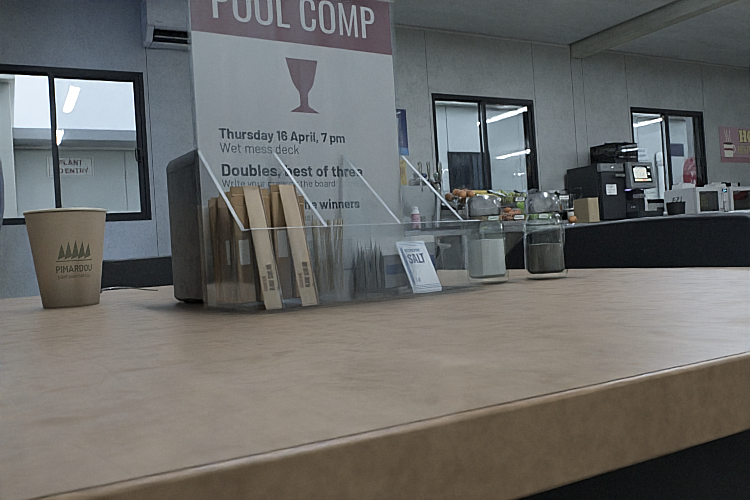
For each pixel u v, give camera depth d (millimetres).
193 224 645
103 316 571
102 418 181
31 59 4394
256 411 179
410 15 5573
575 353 236
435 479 158
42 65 4424
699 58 7539
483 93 6158
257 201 529
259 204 529
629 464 188
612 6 5653
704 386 204
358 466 148
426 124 5851
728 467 222
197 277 644
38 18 4421
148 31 4576
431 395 184
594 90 6840
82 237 752
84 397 213
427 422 158
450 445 160
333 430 154
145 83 4736
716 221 770
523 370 211
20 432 171
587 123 6776
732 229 744
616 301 413
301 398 191
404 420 159
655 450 193
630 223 898
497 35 6262
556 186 6546
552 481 174
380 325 366
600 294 470
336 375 224
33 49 4401
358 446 149
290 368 244
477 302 471
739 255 729
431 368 226
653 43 6830
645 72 7217
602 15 5869
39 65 4415
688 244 809
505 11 5617
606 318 331
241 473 136
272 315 474
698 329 273
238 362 266
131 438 158
